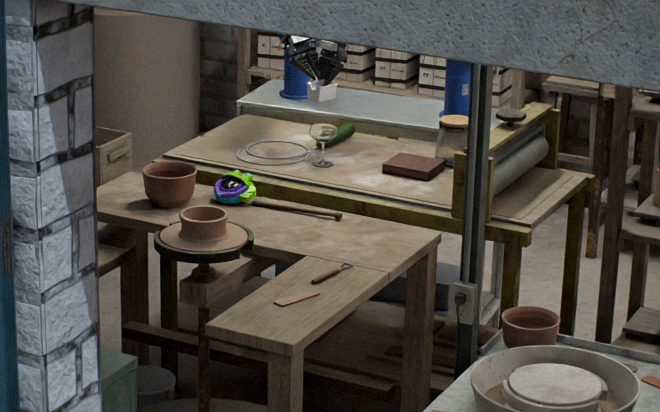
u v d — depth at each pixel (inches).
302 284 189.93
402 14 78.80
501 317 197.27
